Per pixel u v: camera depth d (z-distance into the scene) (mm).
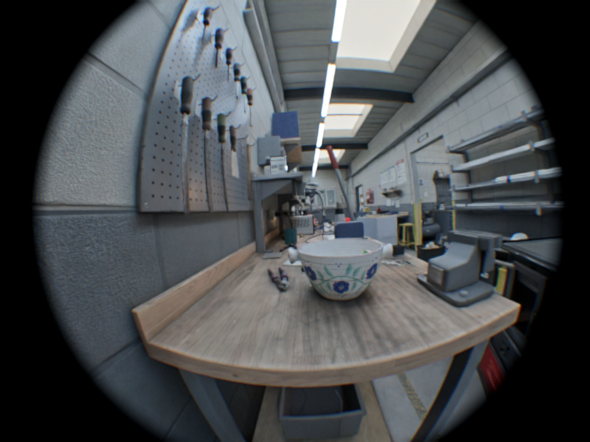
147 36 180
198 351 197
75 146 116
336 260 314
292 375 176
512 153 964
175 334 227
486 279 1304
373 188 6149
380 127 4787
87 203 142
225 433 220
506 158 1135
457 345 163
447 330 186
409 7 1181
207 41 377
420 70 2146
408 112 3221
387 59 2315
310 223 1465
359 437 343
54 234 93
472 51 1154
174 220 344
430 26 1230
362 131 5125
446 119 2143
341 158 8217
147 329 197
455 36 1223
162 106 267
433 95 2278
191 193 394
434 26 1212
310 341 234
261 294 414
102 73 126
